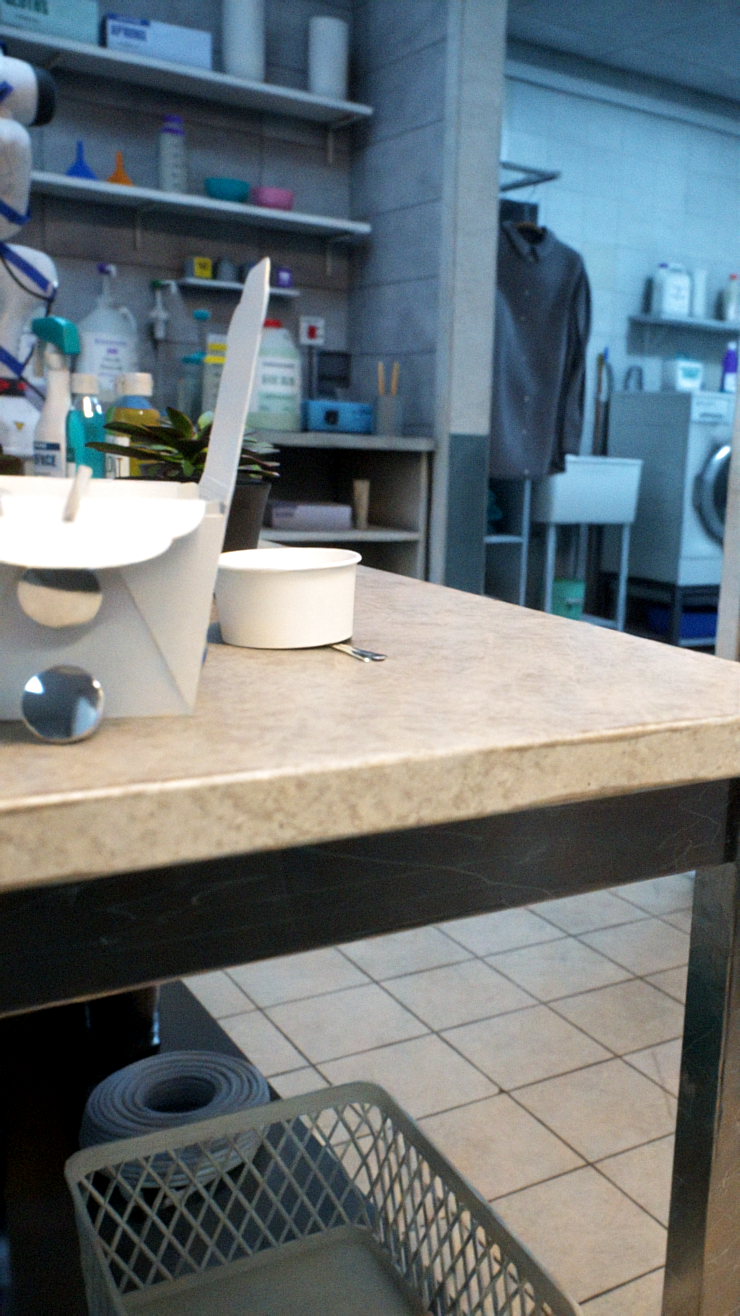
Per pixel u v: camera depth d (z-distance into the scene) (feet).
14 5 9.733
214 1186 3.205
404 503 11.440
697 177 19.144
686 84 18.525
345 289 12.379
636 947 7.492
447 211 10.638
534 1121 5.529
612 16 15.730
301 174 11.907
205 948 1.592
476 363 10.953
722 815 2.103
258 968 6.919
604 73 17.830
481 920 7.775
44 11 9.892
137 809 1.382
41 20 9.888
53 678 1.537
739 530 7.947
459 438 10.987
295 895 1.654
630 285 18.782
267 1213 3.543
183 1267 3.299
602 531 19.099
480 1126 5.466
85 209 10.850
